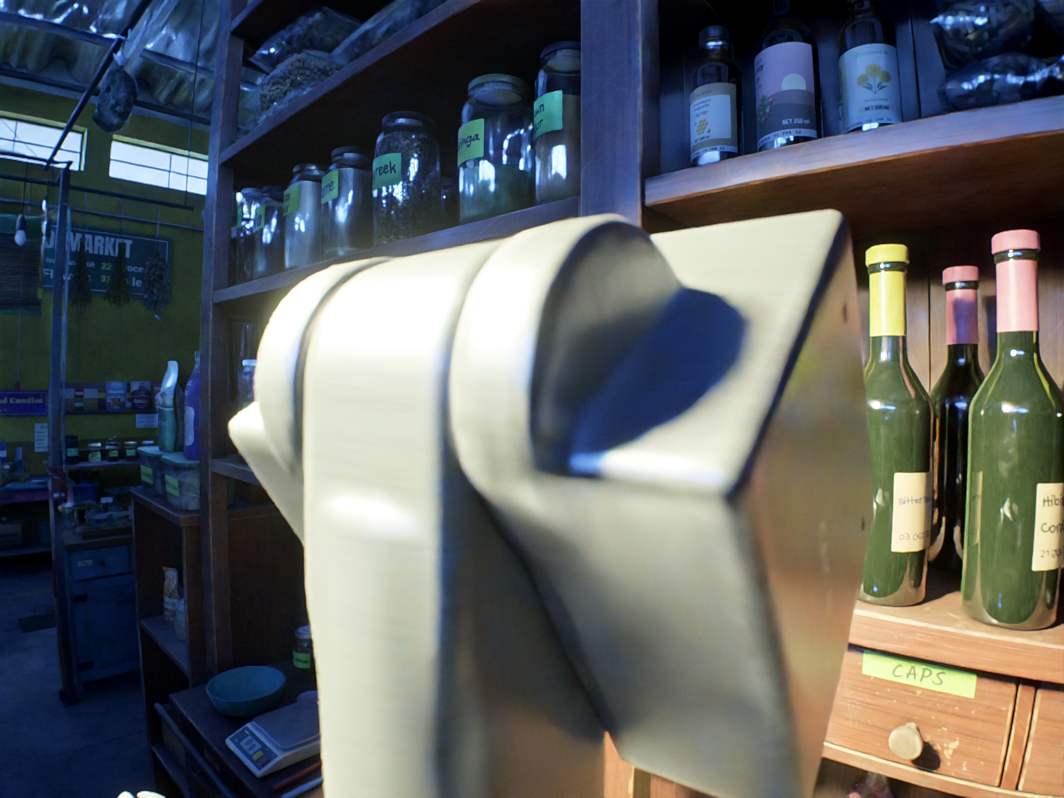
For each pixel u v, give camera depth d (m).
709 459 0.068
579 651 0.104
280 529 1.591
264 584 1.553
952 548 0.555
